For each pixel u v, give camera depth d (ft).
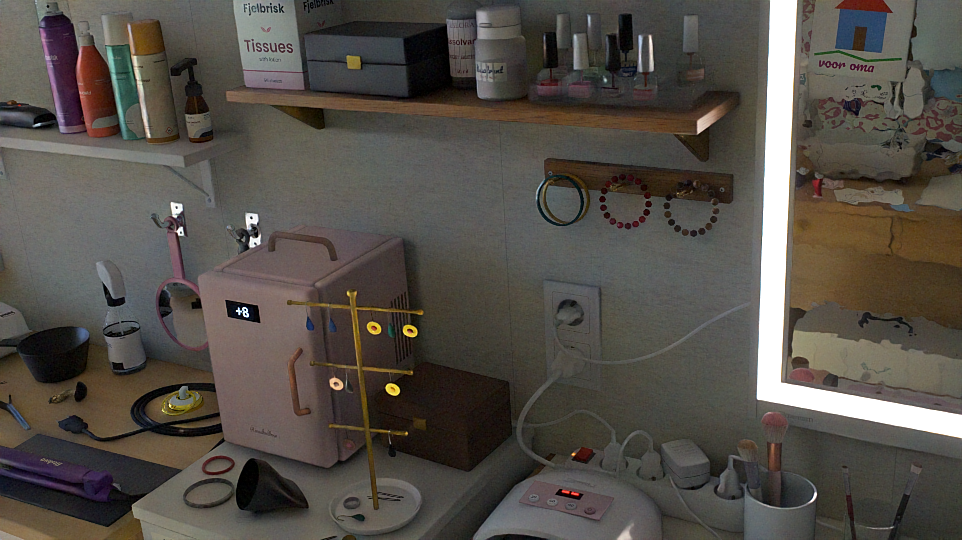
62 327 6.378
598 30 4.069
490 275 4.979
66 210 6.386
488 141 4.736
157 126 5.235
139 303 6.338
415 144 4.941
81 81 5.399
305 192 5.381
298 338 4.538
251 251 4.975
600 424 4.952
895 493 4.331
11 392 6.059
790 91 3.876
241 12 4.649
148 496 4.703
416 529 4.347
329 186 5.288
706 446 4.705
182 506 4.612
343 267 4.696
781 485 4.215
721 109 3.917
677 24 4.126
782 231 4.070
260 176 5.499
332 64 4.494
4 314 6.457
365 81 4.431
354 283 4.725
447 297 5.152
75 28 5.816
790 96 3.882
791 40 3.813
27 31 6.020
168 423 5.528
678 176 4.289
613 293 4.678
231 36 5.278
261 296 4.560
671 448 4.569
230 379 4.837
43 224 6.544
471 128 4.758
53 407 5.852
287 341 4.576
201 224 5.841
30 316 6.942
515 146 4.675
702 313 4.493
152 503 4.649
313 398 4.618
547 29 4.409
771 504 4.176
